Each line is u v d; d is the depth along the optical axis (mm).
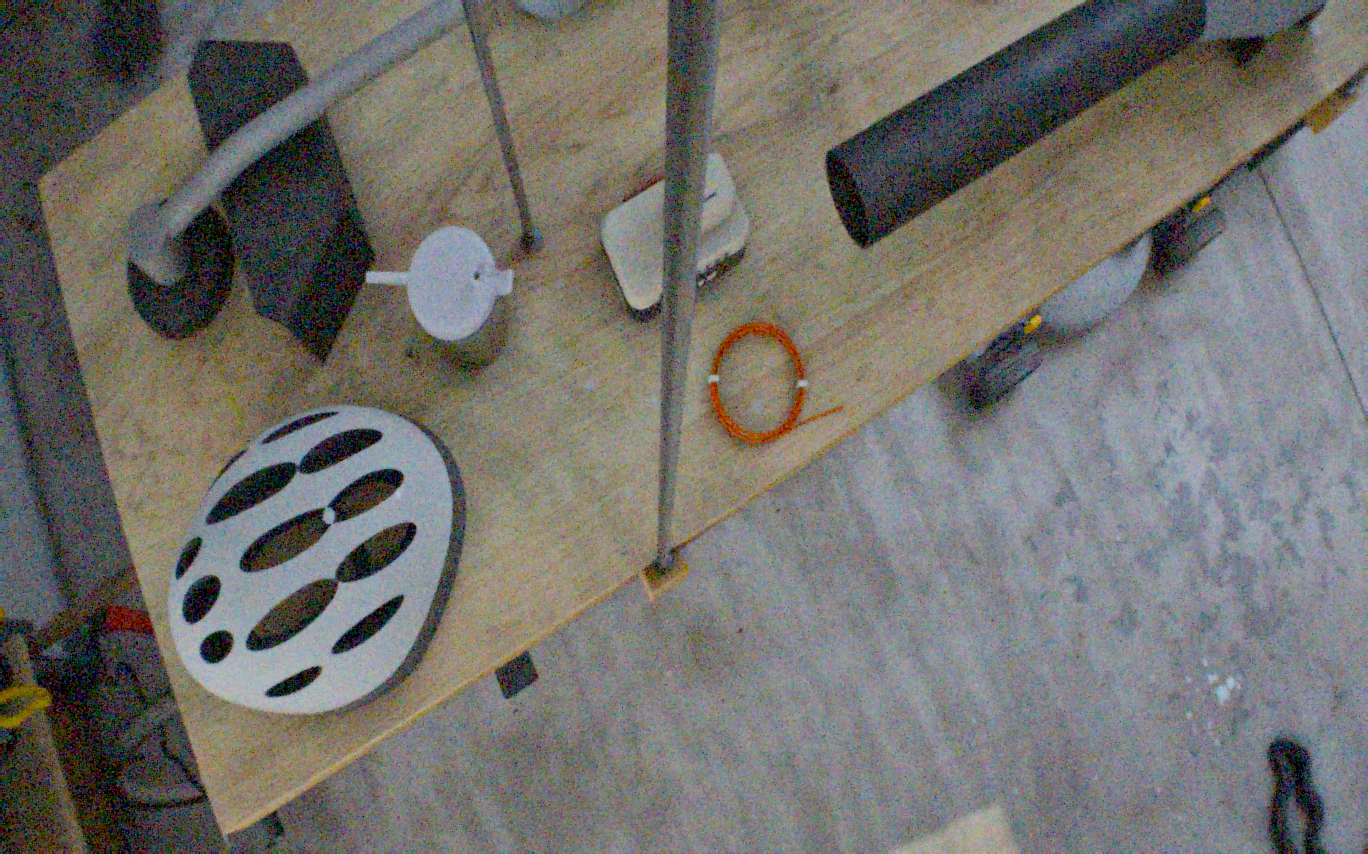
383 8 962
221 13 2426
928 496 2246
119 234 927
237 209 822
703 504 890
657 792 2149
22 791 1419
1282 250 2343
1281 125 952
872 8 963
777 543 2229
